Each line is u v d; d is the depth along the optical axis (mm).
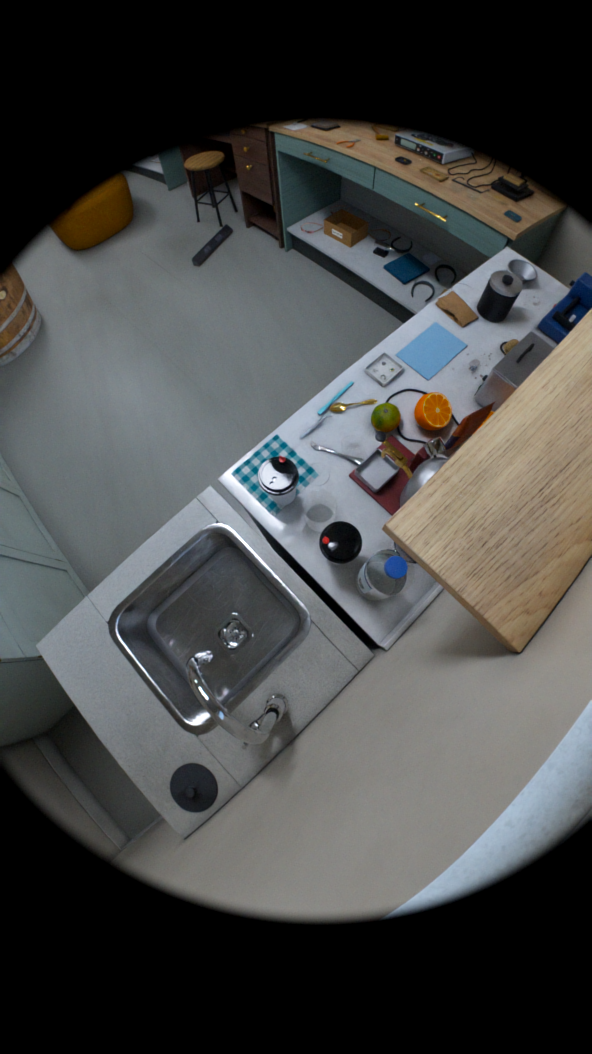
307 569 856
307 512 896
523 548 320
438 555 319
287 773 569
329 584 846
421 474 759
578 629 251
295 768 558
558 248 1560
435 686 394
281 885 264
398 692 479
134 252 2420
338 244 2152
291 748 702
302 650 805
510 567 316
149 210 2586
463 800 203
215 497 908
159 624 973
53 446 1958
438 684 392
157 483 1886
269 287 2274
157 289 2292
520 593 309
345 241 2126
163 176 2624
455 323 1065
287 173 1862
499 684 286
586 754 175
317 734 636
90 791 1456
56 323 2235
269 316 2200
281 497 818
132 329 2192
